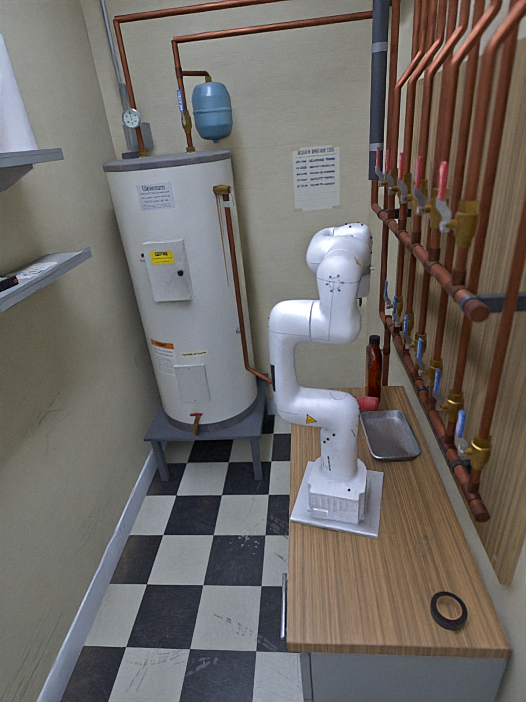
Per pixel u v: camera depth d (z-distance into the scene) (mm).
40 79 1437
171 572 1742
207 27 1740
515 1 515
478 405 773
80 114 1692
